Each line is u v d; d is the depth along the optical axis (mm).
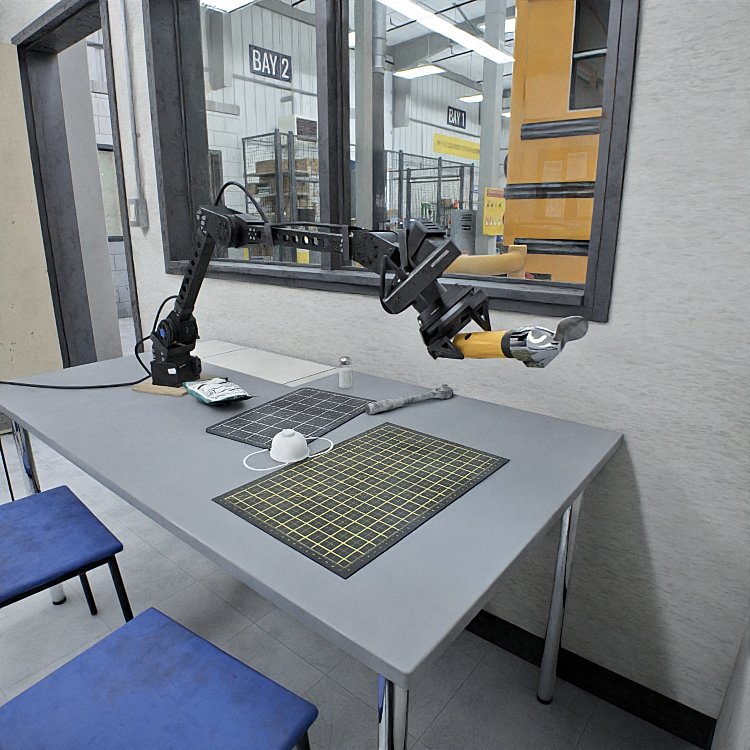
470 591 628
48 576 1077
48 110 2856
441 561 685
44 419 1178
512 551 705
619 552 1187
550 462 968
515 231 3496
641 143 976
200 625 1553
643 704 1223
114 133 2176
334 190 1582
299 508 809
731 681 1028
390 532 746
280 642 1493
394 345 1476
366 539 730
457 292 792
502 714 1261
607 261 1055
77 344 3234
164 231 2086
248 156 12063
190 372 1421
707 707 1127
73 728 733
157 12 1863
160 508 811
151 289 2277
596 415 1153
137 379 1484
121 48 2028
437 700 1304
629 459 1127
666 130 944
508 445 1043
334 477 909
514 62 3241
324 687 1343
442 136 17936
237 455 999
